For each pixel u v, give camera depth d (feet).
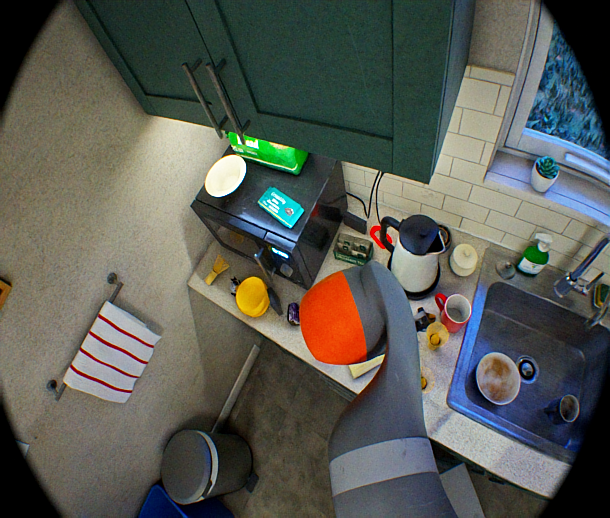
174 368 4.335
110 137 2.645
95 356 2.838
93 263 2.835
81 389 2.778
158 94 2.517
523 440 2.318
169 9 1.608
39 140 2.098
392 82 1.312
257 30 1.473
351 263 3.533
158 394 4.167
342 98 1.540
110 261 3.002
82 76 2.251
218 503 5.278
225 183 3.399
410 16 1.023
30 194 2.148
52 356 2.646
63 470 2.961
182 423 4.852
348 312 1.347
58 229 2.441
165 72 2.195
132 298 3.373
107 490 3.665
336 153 1.863
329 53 1.369
